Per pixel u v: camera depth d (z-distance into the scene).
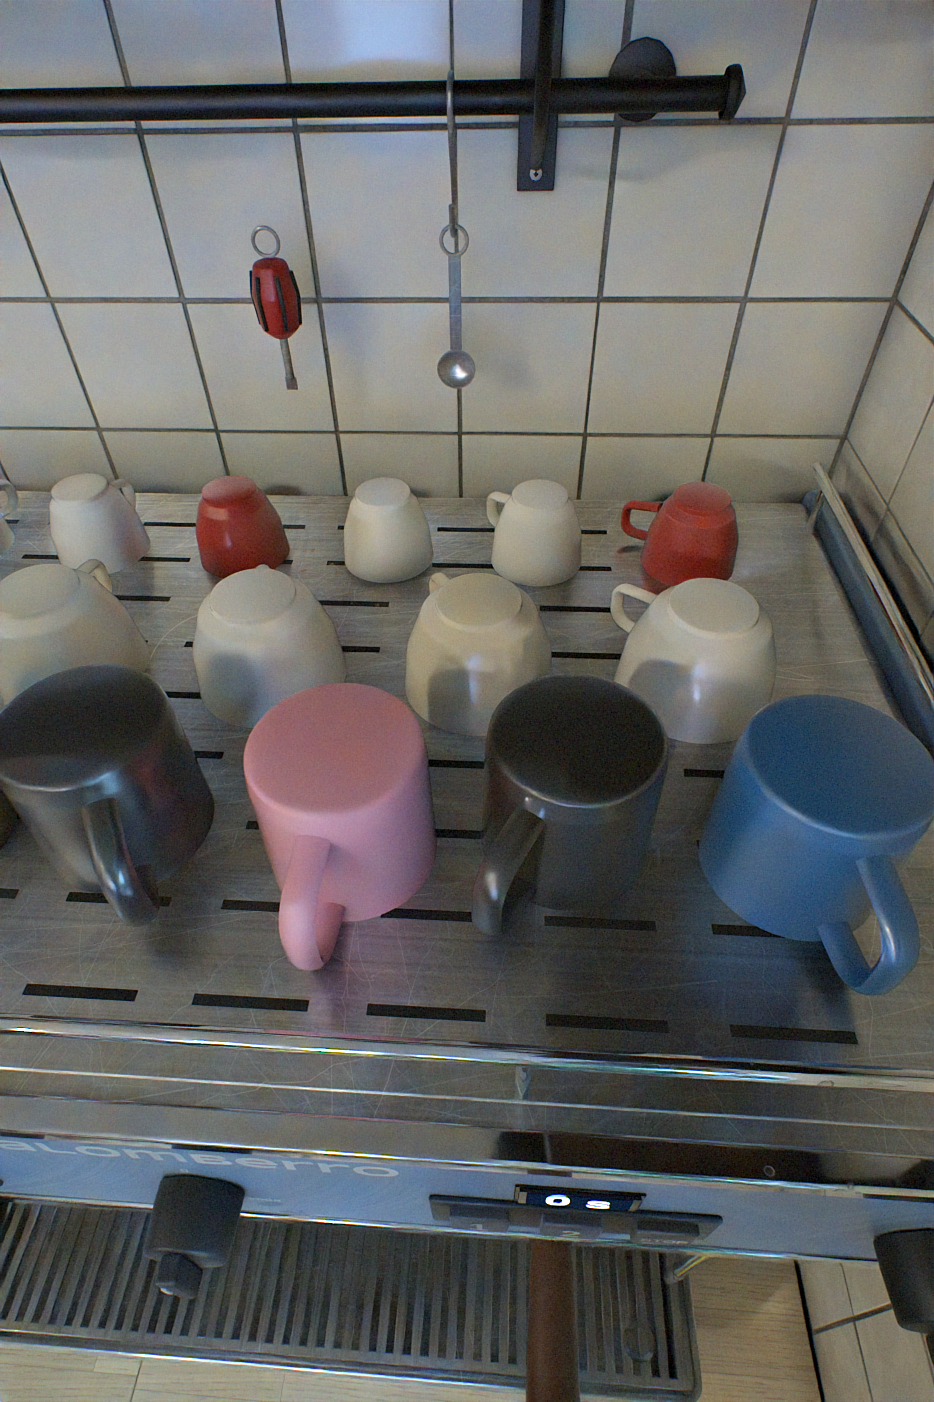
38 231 0.541
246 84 0.434
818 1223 0.321
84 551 0.531
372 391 0.607
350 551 0.528
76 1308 0.584
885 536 0.537
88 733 0.332
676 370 0.580
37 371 0.615
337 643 0.453
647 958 0.337
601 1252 0.564
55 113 0.444
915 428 0.503
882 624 0.473
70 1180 0.361
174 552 0.562
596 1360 0.522
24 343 0.599
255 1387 0.601
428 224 0.522
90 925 0.355
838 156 0.480
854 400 0.587
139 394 0.623
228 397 0.619
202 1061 0.311
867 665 0.462
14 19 0.459
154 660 0.480
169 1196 0.331
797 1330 0.617
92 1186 0.367
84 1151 0.316
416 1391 0.597
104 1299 0.552
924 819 0.293
